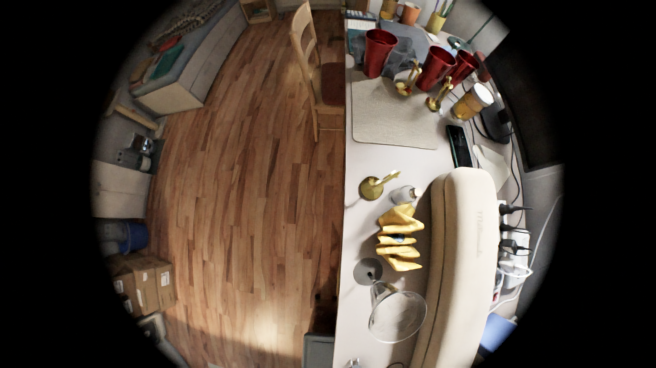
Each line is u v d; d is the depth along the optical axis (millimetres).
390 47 287
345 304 297
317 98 731
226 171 1134
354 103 390
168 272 906
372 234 329
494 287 248
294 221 1055
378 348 267
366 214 337
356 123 378
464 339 176
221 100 1284
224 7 1069
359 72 415
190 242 1020
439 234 283
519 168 367
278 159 1144
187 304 901
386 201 342
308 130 1186
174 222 1052
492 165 349
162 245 1007
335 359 263
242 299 936
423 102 393
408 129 374
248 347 839
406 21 460
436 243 289
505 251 233
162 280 822
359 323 286
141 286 617
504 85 296
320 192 1092
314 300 942
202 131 1219
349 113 387
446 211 270
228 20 1190
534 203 297
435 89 408
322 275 980
